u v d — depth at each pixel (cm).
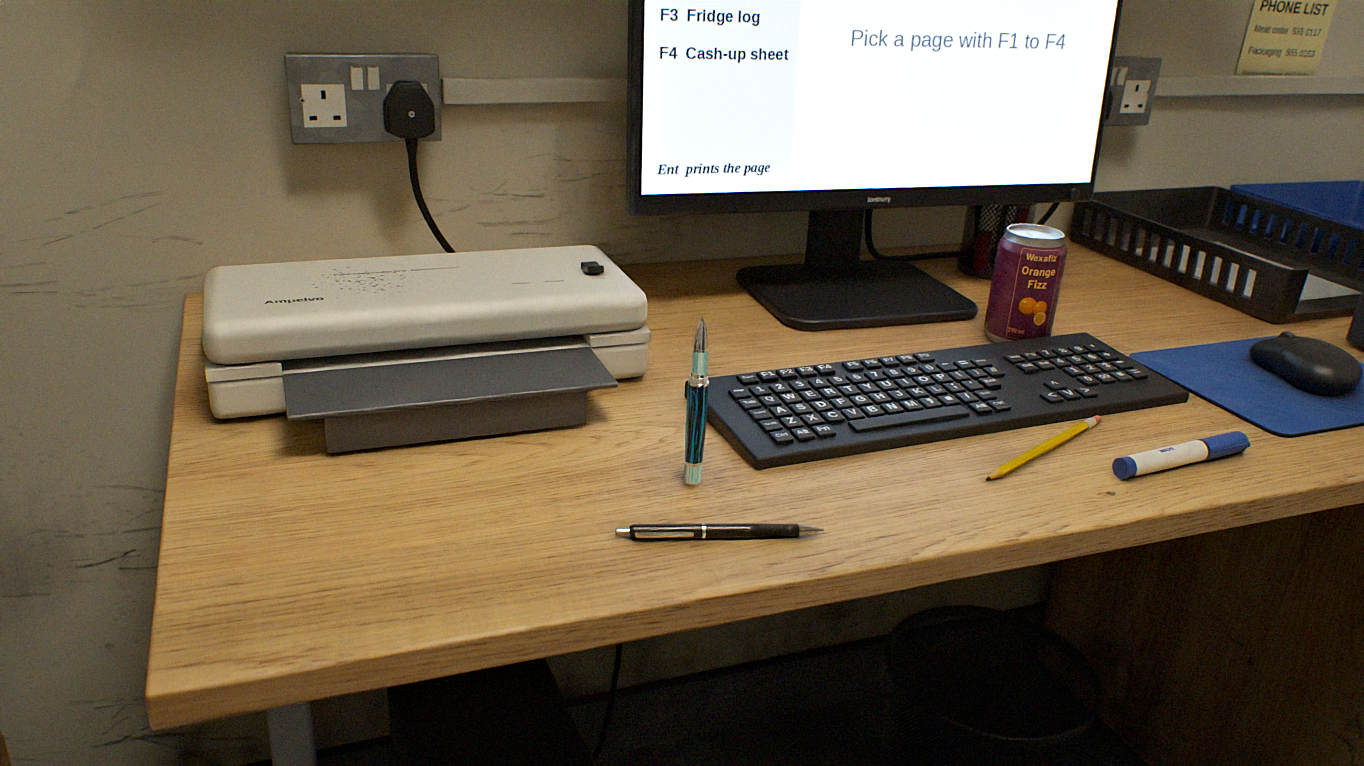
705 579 69.0
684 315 113.6
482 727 110.4
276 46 107.0
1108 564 161.0
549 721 111.6
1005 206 126.8
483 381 85.7
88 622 123.3
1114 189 151.0
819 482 81.6
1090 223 143.7
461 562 69.4
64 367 111.7
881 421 88.5
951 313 115.2
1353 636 124.5
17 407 111.6
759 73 105.7
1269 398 99.7
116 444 116.6
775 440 84.6
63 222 106.5
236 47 105.8
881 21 107.7
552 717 112.2
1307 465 88.2
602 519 75.1
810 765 158.2
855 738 163.9
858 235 124.9
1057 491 82.1
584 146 122.0
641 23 100.8
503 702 114.0
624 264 129.3
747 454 83.7
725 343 106.9
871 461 85.1
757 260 132.9
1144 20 141.8
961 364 99.6
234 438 83.5
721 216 131.3
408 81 107.7
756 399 91.2
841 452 85.4
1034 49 113.9
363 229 116.9
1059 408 93.7
